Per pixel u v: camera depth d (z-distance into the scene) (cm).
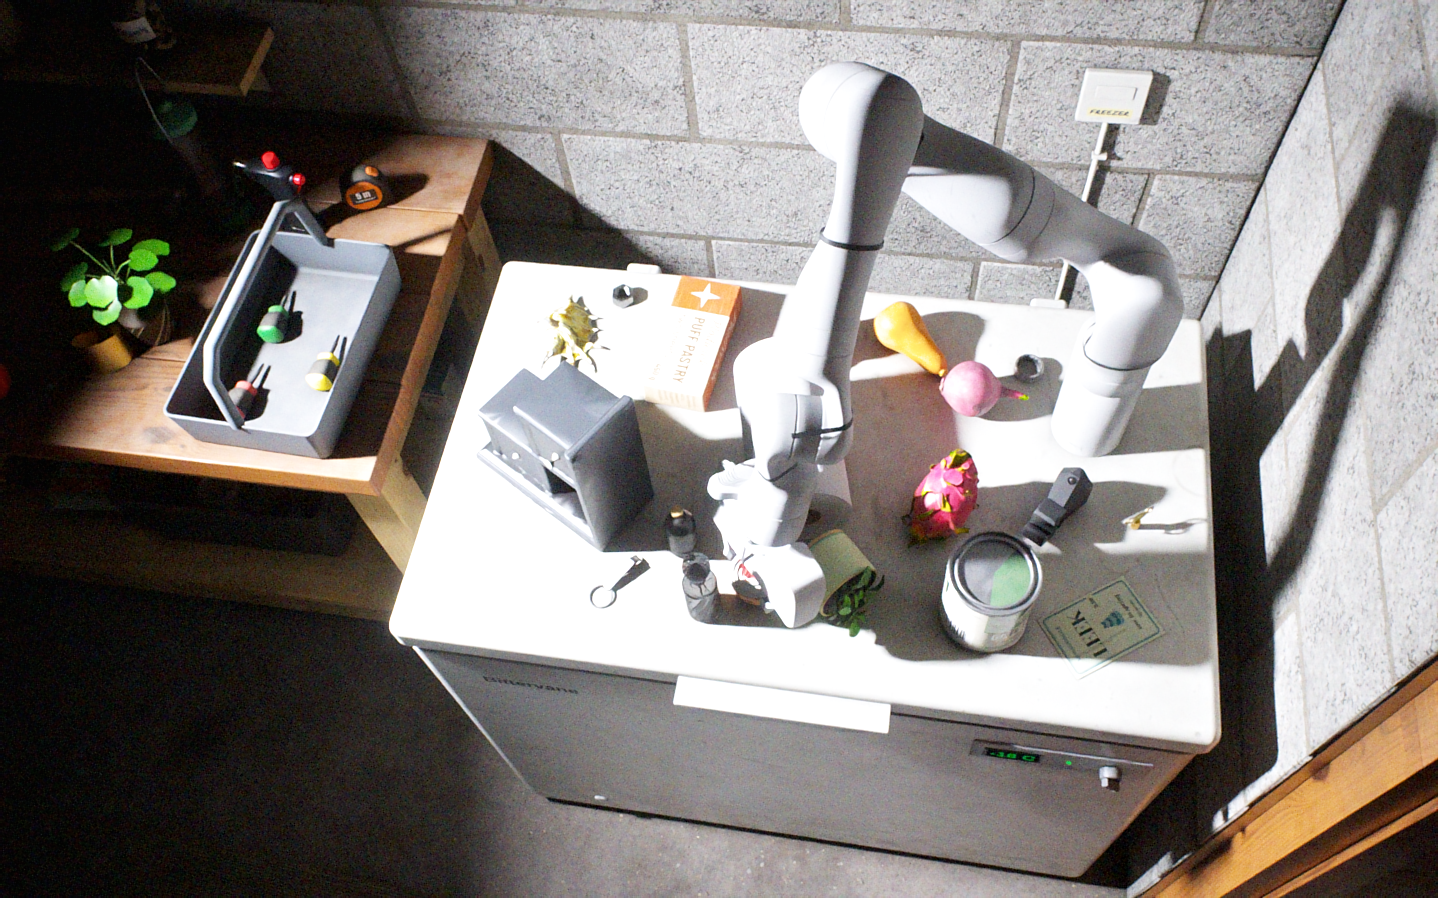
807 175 183.9
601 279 175.7
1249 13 146.6
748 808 201.3
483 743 229.8
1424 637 104.4
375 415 163.0
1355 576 121.4
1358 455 124.0
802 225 194.1
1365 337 125.4
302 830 224.0
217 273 177.9
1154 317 128.5
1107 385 140.6
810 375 117.2
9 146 194.9
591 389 140.5
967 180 116.3
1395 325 117.9
